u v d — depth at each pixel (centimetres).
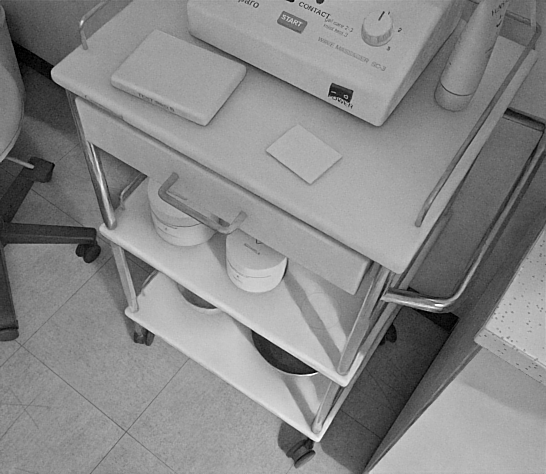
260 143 65.5
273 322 90.2
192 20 70.6
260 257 87.2
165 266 94.6
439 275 130.0
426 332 141.0
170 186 69.6
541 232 59.5
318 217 61.1
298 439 128.4
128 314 123.2
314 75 65.8
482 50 61.0
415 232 60.2
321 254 64.6
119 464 125.3
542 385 56.6
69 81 69.9
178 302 124.3
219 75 68.2
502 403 62.9
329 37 64.8
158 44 70.5
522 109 90.5
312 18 65.6
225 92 67.2
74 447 126.9
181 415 130.5
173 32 73.9
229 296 92.2
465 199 110.1
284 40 65.9
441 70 71.4
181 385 133.8
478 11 57.3
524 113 78.1
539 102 88.0
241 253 87.5
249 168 63.8
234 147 65.2
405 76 63.0
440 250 124.1
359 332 74.1
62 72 70.3
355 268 62.8
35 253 149.6
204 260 95.2
